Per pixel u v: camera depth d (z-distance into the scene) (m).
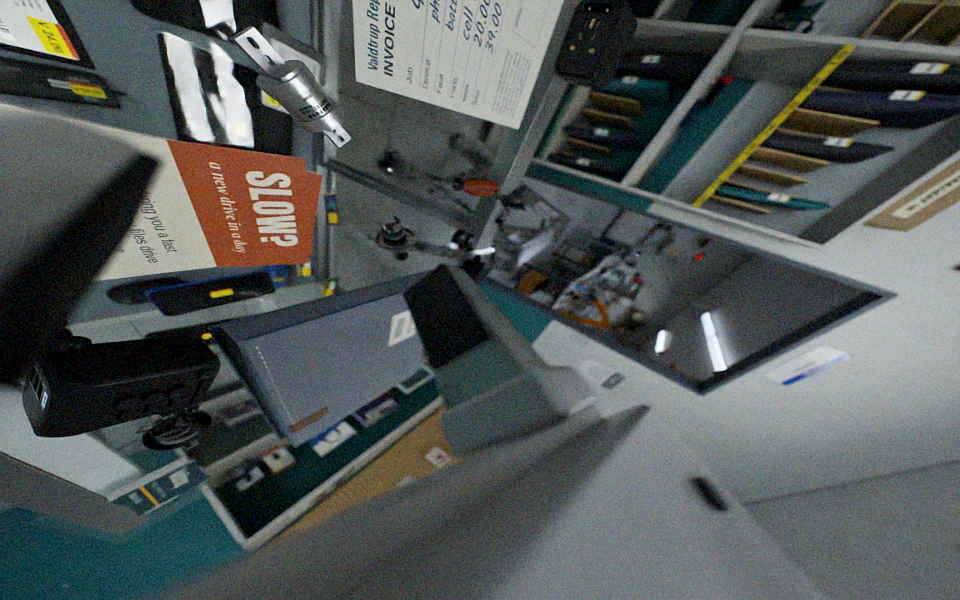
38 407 0.151
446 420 0.057
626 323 7.449
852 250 1.123
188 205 0.156
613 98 1.174
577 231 4.635
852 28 0.925
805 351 1.331
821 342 1.287
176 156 0.139
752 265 5.192
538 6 0.235
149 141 0.130
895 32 0.877
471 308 0.063
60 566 0.915
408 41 0.183
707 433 1.753
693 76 1.038
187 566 0.990
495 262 1.301
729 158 1.204
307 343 0.275
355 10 0.154
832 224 1.012
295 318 0.252
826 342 1.278
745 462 1.699
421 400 1.899
